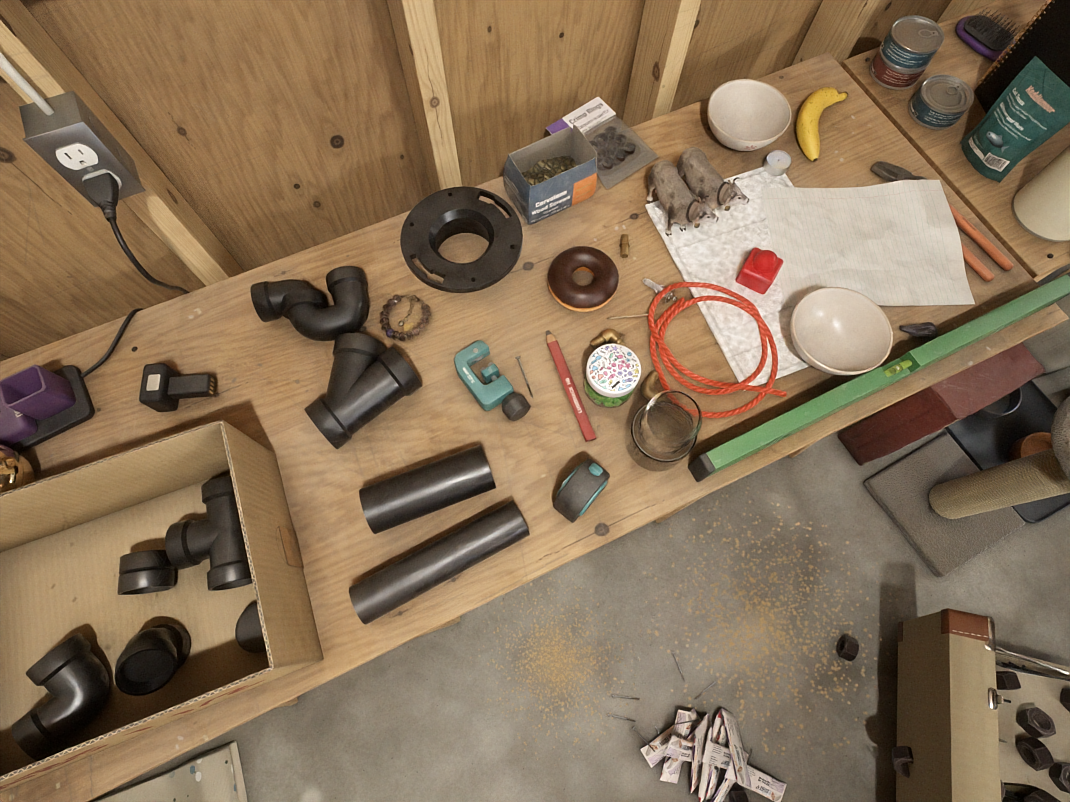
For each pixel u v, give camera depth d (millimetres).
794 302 876
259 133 861
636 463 796
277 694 699
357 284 847
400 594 699
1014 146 951
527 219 923
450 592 738
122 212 878
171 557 701
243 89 796
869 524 1514
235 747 1337
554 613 1440
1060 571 1472
